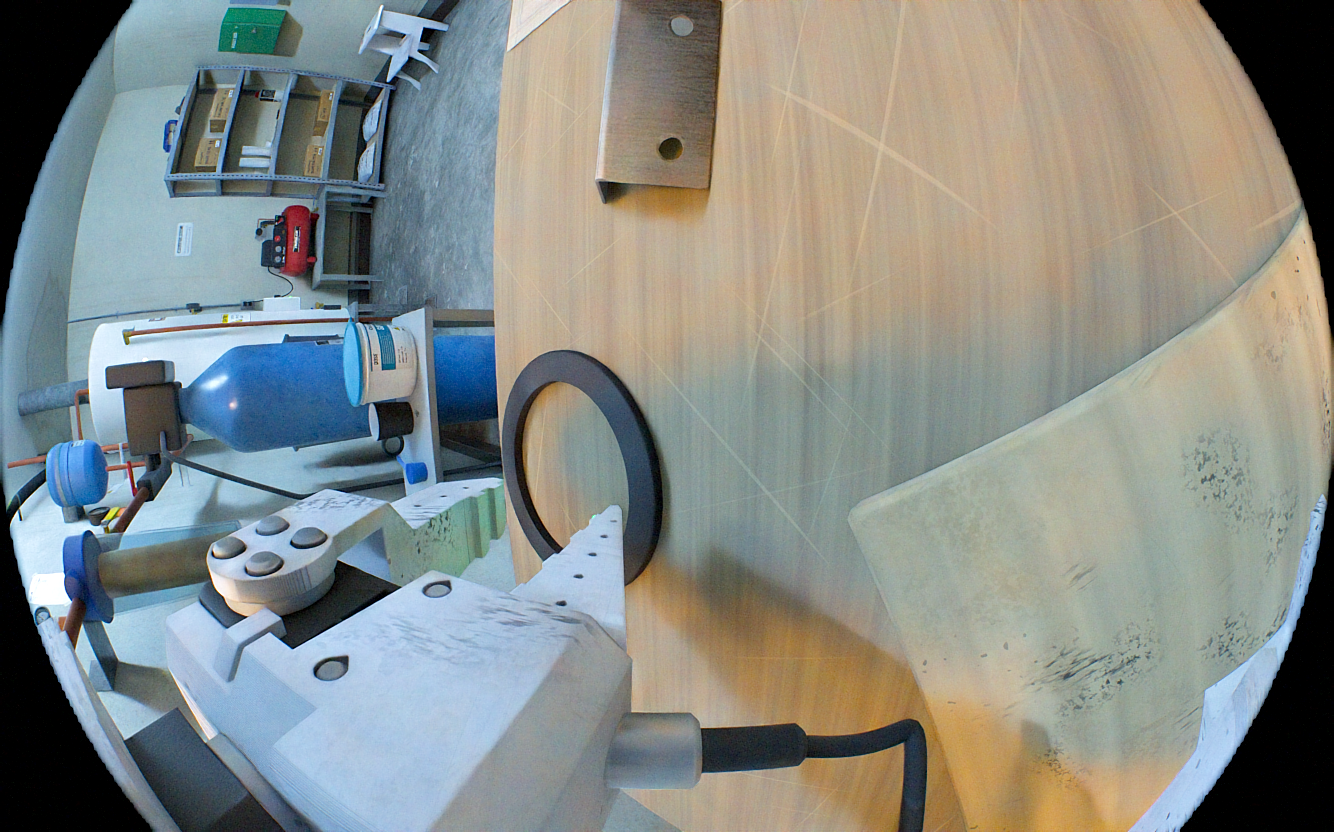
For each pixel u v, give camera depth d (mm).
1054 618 61
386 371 904
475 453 1846
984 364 77
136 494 634
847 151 89
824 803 106
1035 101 61
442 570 99
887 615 94
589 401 155
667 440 133
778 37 94
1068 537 60
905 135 80
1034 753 60
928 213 80
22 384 618
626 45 104
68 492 568
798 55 92
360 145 3112
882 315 90
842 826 102
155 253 1942
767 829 121
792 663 112
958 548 74
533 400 177
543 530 180
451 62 2168
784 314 105
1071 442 59
